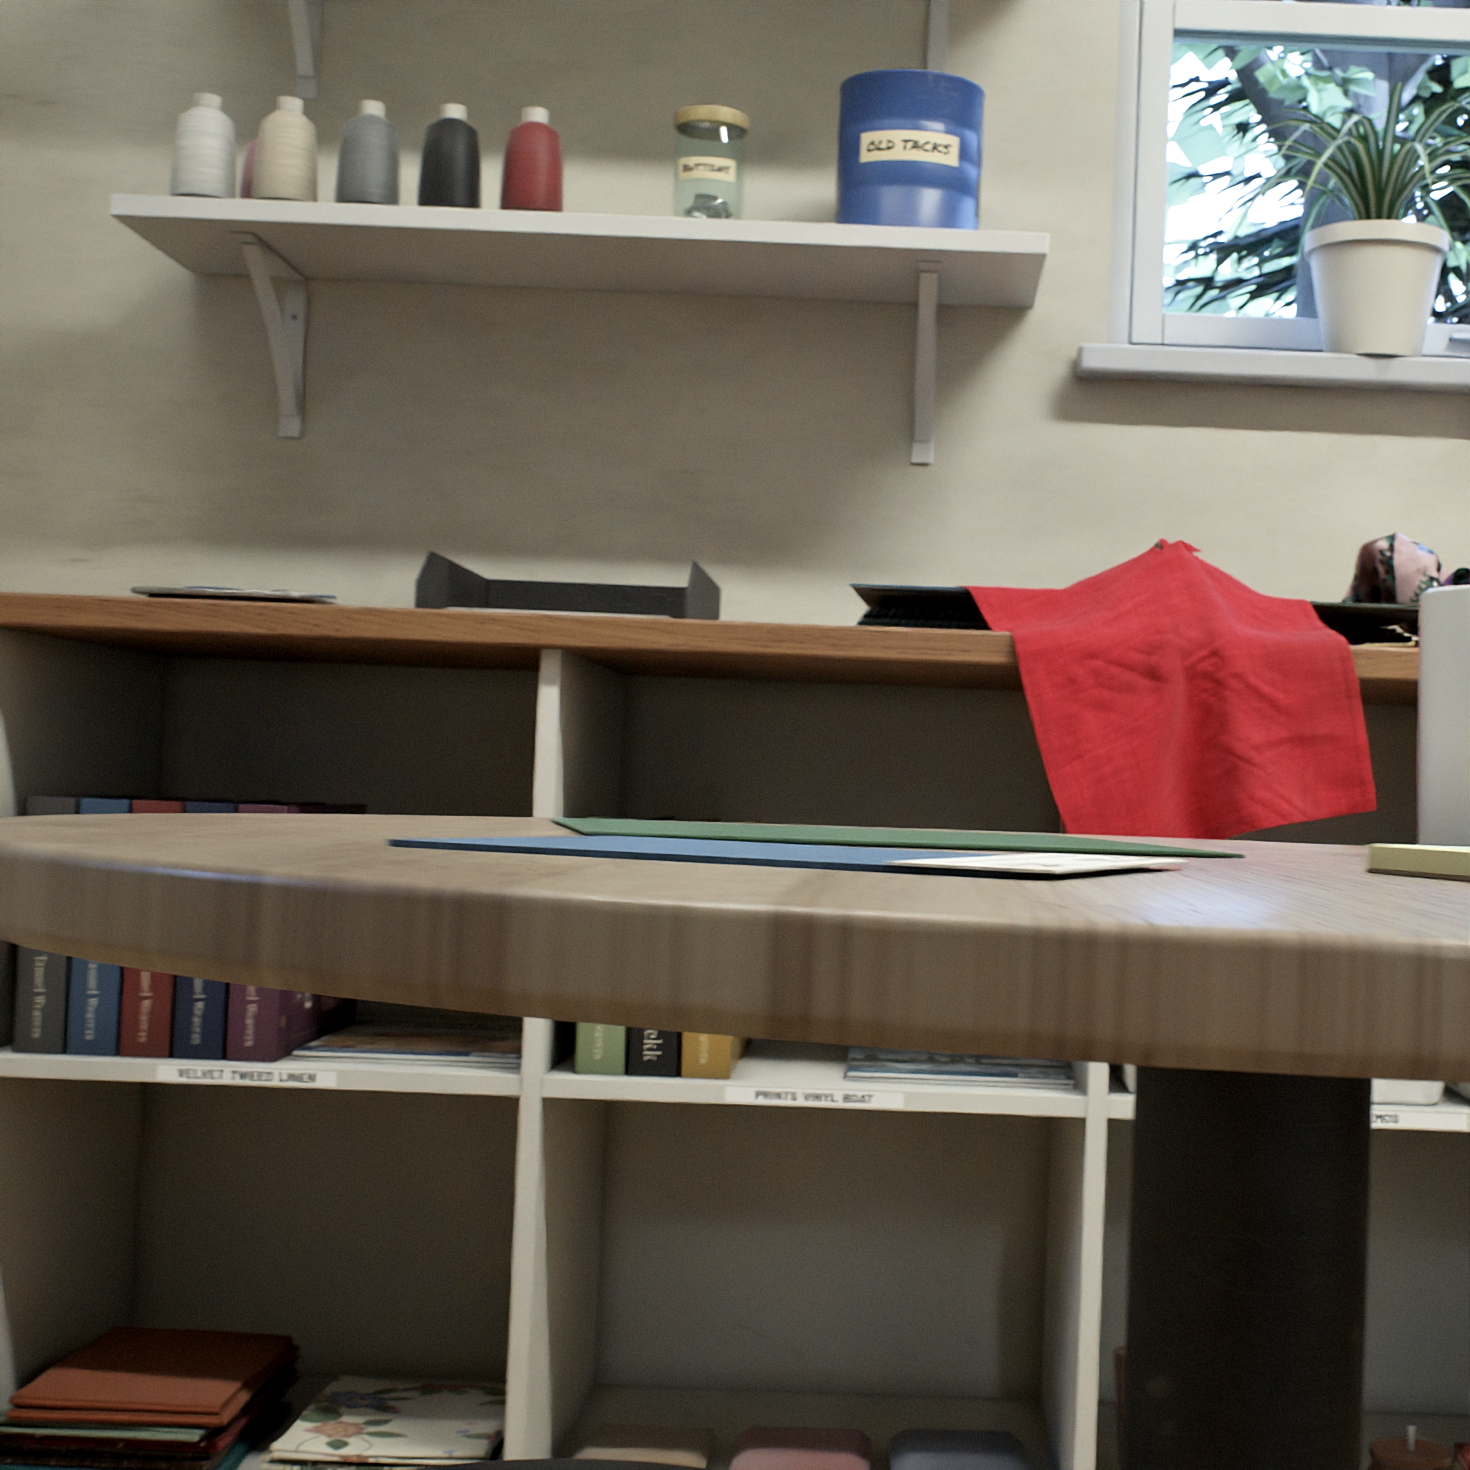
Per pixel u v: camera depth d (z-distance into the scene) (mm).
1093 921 319
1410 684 2063
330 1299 2467
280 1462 2034
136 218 2277
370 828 653
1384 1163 2488
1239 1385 628
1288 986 312
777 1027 331
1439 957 310
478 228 2271
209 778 2488
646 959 337
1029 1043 320
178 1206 2469
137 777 2408
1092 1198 2013
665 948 336
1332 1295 635
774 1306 2473
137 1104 2449
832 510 2527
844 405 2532
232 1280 2466
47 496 2517
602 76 2544
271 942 374
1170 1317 639
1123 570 2091
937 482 2530
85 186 2531
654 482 2526
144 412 2522
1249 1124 631
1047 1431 2347
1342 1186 638
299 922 370
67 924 417
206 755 2489
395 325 2529
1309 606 2085
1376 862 599
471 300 2532
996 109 2548
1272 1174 630
